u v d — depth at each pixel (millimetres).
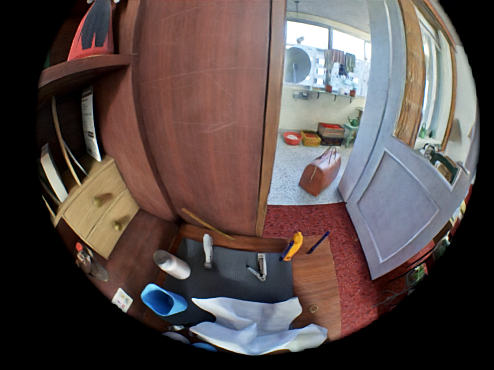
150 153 228
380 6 489
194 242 270
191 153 223
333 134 2400
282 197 1357
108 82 160
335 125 2584
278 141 2611
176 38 151
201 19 140
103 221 146
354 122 2321
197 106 190
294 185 1530
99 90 167
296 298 127
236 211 276
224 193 254
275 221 1077
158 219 308
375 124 918
